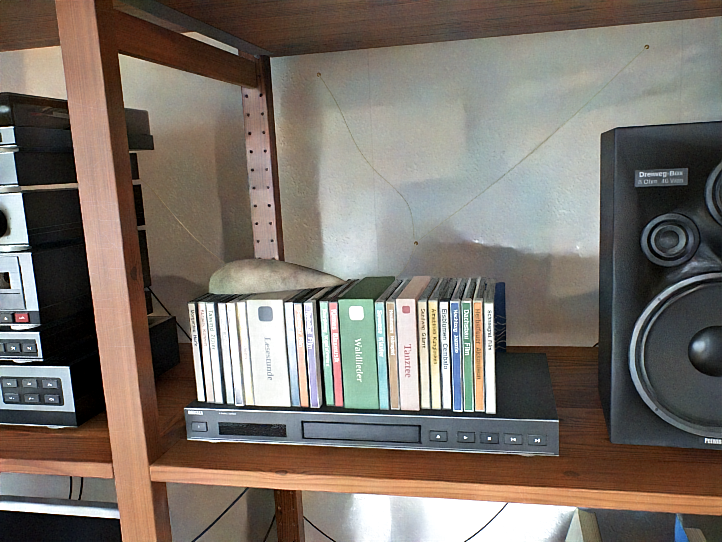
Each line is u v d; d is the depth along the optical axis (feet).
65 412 2.750
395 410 2.406
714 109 3.553
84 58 2.166
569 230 3.826
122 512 2.459
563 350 3.546
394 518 4.398
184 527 4.771
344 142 4.017
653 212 2.201
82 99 2.194
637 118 3.642
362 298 2.376
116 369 2.353
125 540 2.479
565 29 3.311
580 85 3.674
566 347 3.598
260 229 3.770
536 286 3.924
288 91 4.035
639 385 2.307
